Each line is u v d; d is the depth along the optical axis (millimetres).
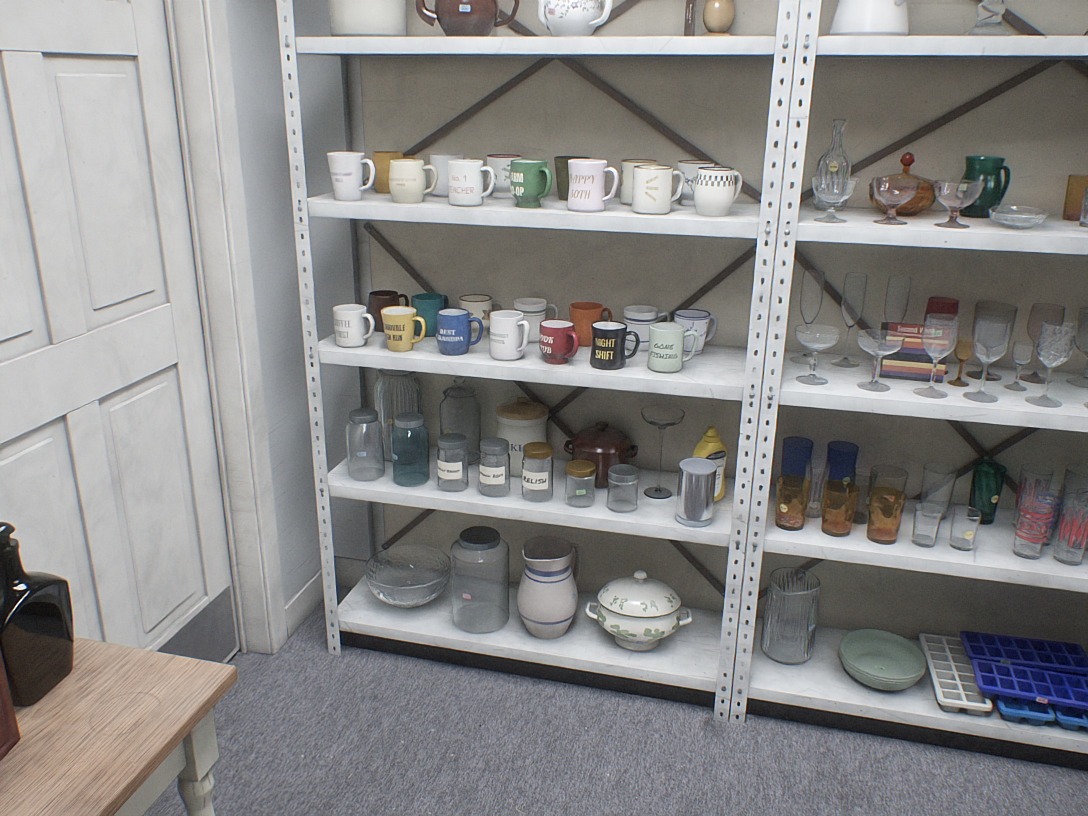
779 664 2270
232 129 2048
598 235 2242
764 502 2018
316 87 2317
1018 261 2023
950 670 2207
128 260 1905
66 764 1011
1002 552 2000
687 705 2287
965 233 1740
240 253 2126
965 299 2077
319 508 2329
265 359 2304
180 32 1950
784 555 2395
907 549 2009
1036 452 2148
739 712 2212
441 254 2362
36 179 1641
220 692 1151
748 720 2236
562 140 2188
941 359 1968
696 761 2100
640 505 2205
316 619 2634
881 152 2016
